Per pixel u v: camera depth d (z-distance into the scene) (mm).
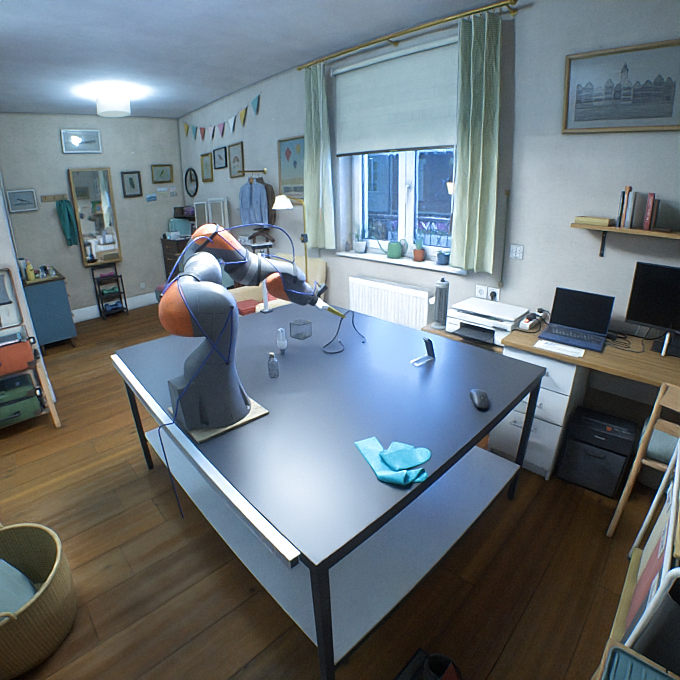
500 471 1701
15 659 960
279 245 4005
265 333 2032
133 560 1477
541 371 1544
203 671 1078
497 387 1432
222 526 1426
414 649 1154
